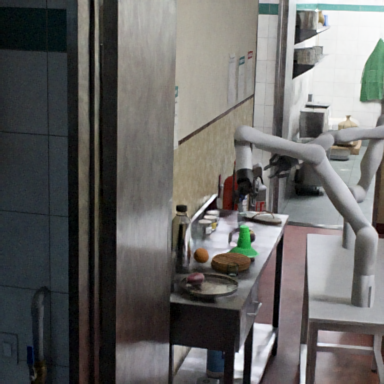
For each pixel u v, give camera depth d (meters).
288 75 7.791
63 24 1.893
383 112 7.103
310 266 3.940
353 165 10.374
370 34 11.394
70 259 2.020
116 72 2.051
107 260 2.168
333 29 11.502
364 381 4.479
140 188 2.434
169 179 2.975
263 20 7.186
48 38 1.909
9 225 2.042
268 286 5.914
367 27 11.383
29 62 1.934
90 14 1.952
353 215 3.408
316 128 9.580
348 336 5.075
